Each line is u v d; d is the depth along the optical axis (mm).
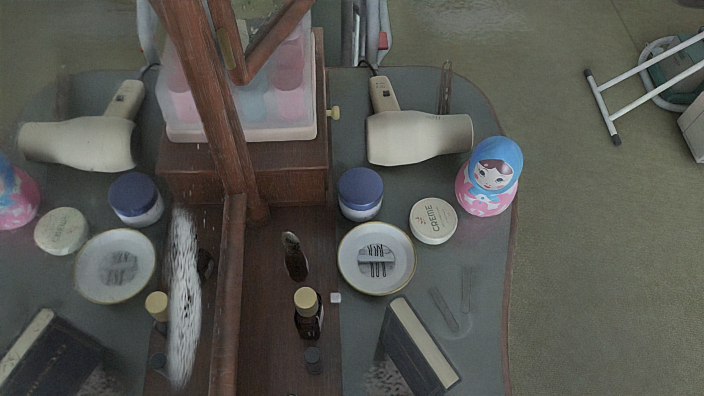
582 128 1785
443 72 829
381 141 704
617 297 1445
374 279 662
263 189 683
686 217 1593
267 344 626
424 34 2036
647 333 1388
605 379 1320
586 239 1547
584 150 1732
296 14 563
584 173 1680
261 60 527
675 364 1341
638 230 1565
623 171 1687
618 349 1364
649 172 1686
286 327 638
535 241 1541
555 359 1349
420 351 470
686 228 1571
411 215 693
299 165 638
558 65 1955
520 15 2113
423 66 888
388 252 680
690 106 1688
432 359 469
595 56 1988
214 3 421
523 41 2025
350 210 686
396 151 708
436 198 708
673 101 1842
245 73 504
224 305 501
